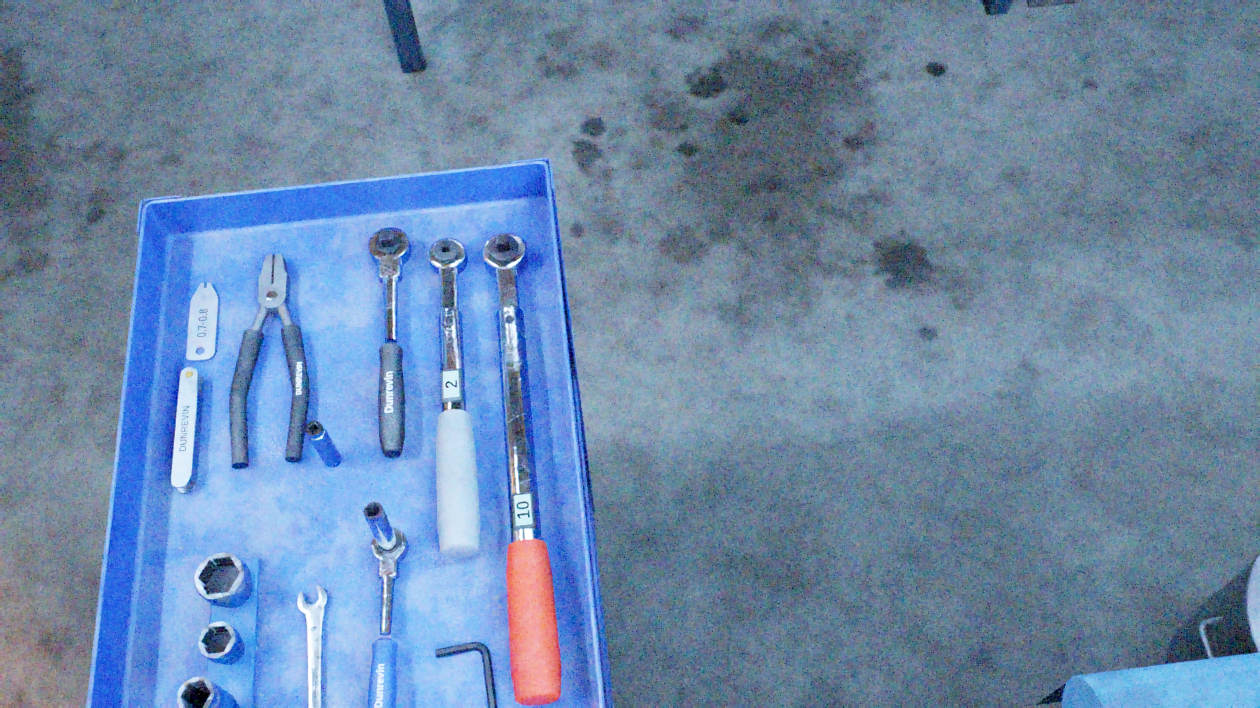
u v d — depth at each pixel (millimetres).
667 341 1846
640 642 1610
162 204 907
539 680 729
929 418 1771
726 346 1839
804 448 1750
